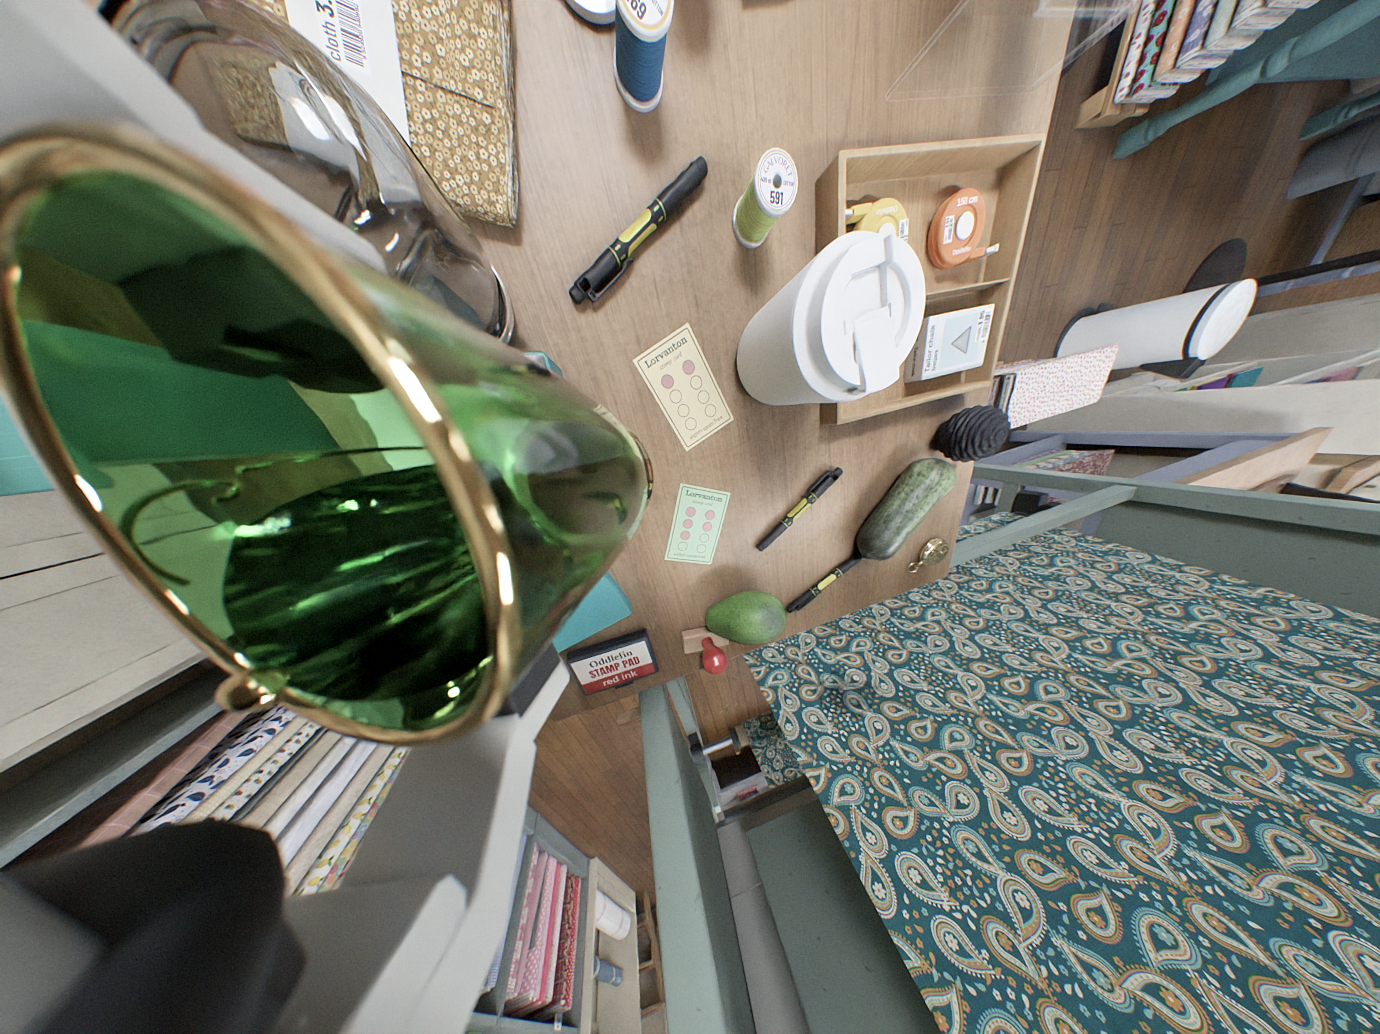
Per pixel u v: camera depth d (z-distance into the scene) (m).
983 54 0.215
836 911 0.380
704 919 0.220
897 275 0.153
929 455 0.361
